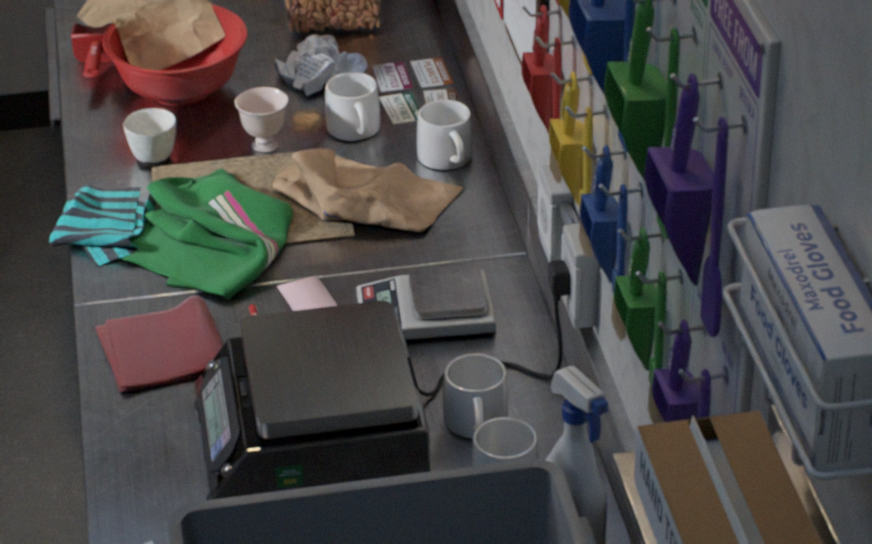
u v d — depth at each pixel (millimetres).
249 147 3521
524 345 3081
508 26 3189
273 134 3485
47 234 4926
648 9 2262
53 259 4845
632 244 2601
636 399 2731
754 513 1945
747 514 1974
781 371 1817
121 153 3512
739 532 1916
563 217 2961
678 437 2032
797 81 1926
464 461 2878
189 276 3218
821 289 1771
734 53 2073
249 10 3895
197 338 3071
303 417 2736
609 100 2378
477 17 3610
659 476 1988
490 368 2940
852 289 1771
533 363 3047
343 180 3420
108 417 2964
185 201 3313
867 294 1765
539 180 3038
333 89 3549
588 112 2651
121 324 3117
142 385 3009
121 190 3420
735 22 2058
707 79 2180
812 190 1919
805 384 1754
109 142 3540
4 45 5164
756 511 1947
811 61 1880
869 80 1739
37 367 4527
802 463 1787
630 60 2308
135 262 3255
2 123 5278
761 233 1839
